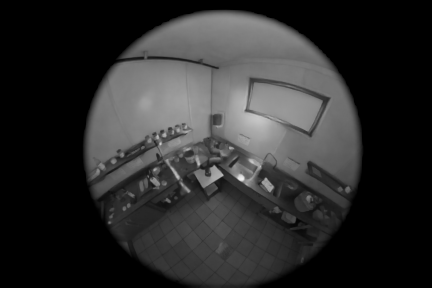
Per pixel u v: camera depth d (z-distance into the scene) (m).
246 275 0.450
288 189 1.065
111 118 0.440
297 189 1.042
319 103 0.541
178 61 0.722
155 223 1.028
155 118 0.972
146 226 0.816
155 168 1.192
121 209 0.505
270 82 0.843
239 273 0.495
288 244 0.777
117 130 0.560
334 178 0.563
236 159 1.730
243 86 1.070
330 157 0.589
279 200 0.934
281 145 1.123
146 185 0.909
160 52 0.418
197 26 0.205
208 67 1.123
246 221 1.332
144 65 0.451
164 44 0.316
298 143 0.910
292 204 0.850
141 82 0.556
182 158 1.521
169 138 1.100
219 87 1.355
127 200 0.644
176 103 1.128
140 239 0.637
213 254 0.793
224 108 1.550
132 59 0.257
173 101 1.069
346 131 0.336
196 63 0.851
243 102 1.226
